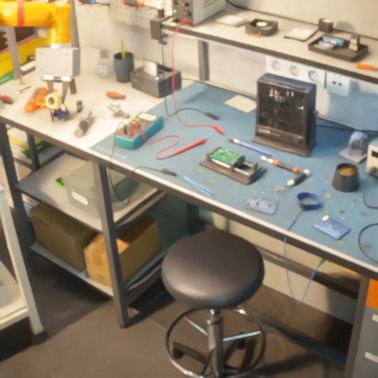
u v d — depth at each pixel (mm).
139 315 2678
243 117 2165
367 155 1929
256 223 1711
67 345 2555
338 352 2296
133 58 2404
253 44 1873
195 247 2061
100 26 2652
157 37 2084
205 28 1994
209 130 2106
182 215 2919
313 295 2631
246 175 1861
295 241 1651
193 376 2088
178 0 1981
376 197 1764
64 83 2126
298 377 2367
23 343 2570
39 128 2182
